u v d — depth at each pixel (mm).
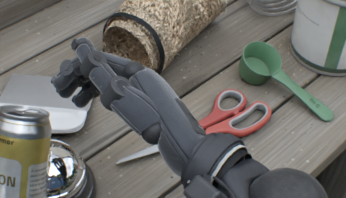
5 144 548
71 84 576
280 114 772
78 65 549
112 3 940
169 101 512
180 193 673
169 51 769
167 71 825
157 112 504
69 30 885
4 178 553
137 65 528
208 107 775
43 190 578
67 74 552
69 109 741
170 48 769
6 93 767
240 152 493
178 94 792
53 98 763
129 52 836
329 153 725
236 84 810
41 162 564
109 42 807
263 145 731
